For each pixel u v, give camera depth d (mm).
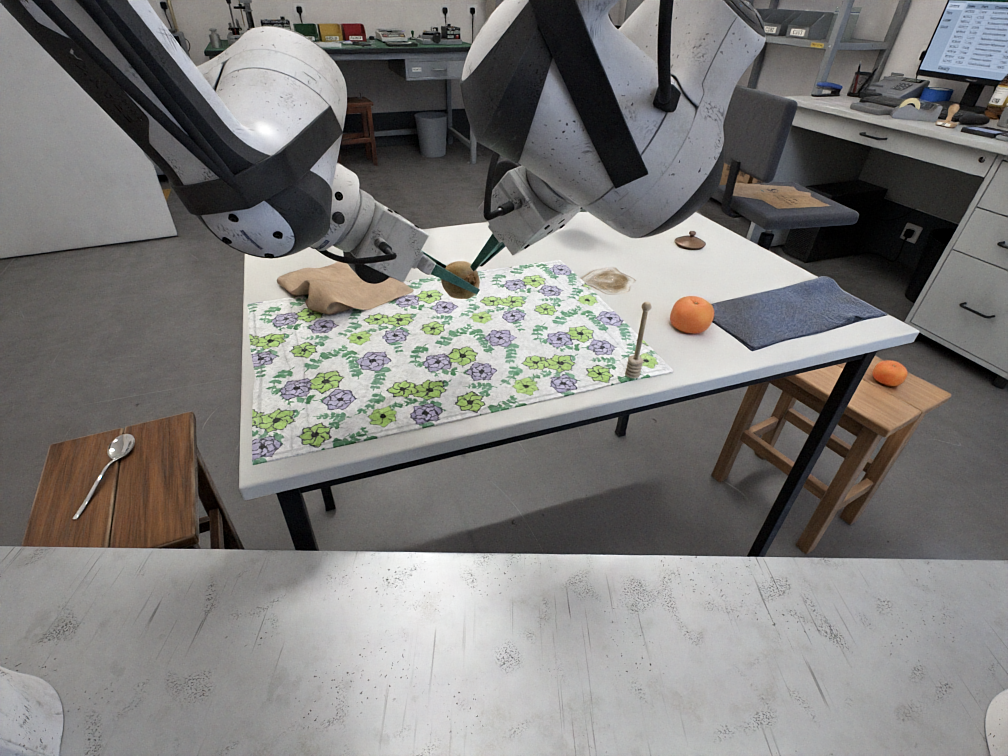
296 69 393
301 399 667
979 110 2203
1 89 2343
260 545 1361
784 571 525
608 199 345
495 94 303
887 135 2118
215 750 395
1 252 2665
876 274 2721
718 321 841
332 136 410
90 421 1727
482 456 1630
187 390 1865
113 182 2698
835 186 2713
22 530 1385
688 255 1050
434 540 1382
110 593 494
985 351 1944
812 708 425
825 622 483
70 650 452
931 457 1659
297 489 619
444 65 3782
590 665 449
